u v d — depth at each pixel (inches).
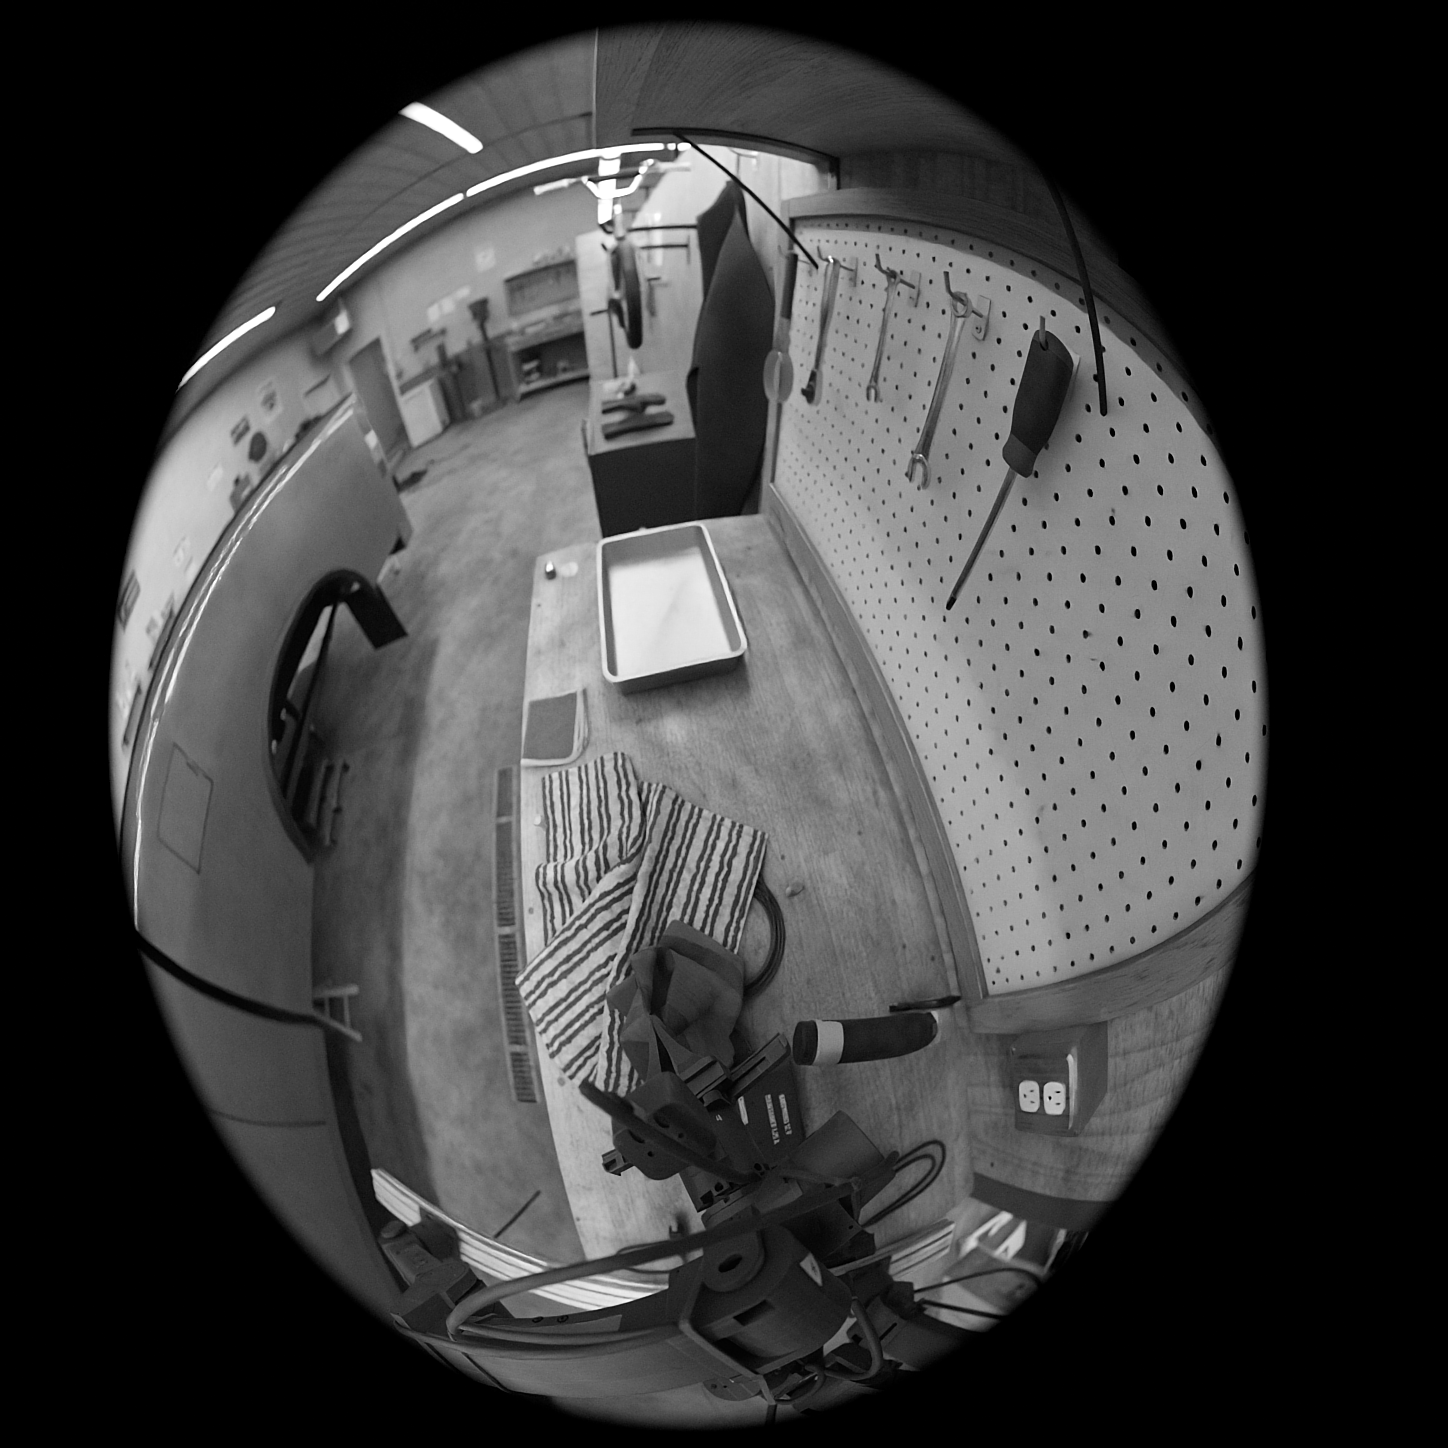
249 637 19.53
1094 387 2.85
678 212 30.54
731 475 32.00
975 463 9.03
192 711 9.95
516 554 89.25
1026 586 8.31
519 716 65.75
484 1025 41.44
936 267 6.07
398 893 49.65
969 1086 11.34
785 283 14.00
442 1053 38.20
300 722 40.45
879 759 21.05
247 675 19.43
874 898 17.38
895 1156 4.43
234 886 13.58
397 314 101.07
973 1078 11.20
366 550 45.37
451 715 66.37
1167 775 3.17
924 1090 12.09
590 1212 9.96
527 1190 29.06
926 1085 12.21
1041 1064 5.63
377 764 61.37
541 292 132.31
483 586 84.13
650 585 28.06
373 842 53.57
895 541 15.20
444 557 92.93
